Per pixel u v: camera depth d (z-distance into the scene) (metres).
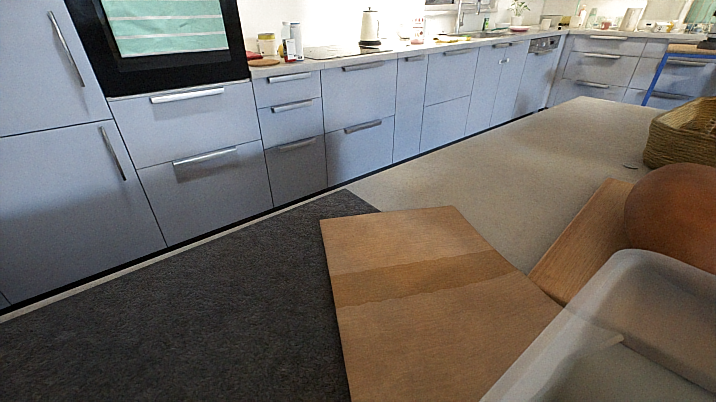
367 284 0.357
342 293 0.346
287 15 2.152
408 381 0.265
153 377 0.276
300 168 1.980
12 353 0.297
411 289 0.350
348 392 0.263
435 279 0.362
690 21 2.693
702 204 0.317
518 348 0.275
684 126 0.702
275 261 0.397
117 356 0.293
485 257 0.391
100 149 1.329
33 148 1.205
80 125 1.259
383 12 2.551
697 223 0.303
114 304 0.344
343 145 2.115
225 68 1.491
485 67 2.716
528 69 3.160
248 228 0.456
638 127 0.798
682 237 0.299
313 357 0.289
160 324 0.321
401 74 2.170
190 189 1.621
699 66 2.698
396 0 2.626
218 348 0.298
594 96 3.333
